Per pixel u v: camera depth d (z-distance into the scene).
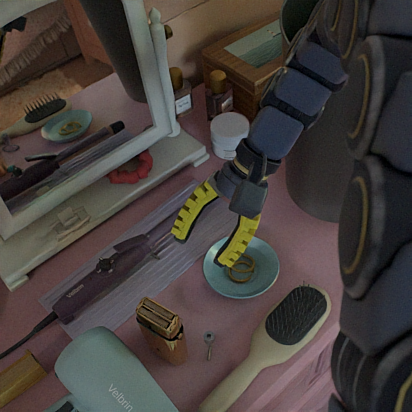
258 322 0.722
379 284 0.172
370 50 0.199
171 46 0.961
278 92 0.473
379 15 0.214
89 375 0.598
